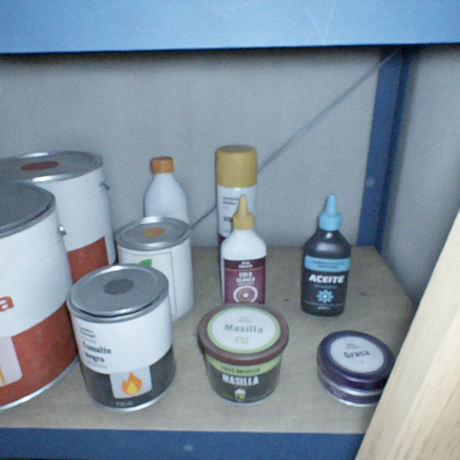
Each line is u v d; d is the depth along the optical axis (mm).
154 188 604
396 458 181
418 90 569
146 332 371
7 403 402
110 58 615
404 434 174
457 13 228
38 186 459
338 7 229
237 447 386
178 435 382
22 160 601
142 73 623
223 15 233
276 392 418
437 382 160
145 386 392
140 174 691
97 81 630
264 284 528
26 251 373
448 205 487
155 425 384
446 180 492
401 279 633
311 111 637
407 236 610
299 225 720
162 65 617
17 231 361
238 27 235
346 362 406
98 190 566
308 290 523
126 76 625
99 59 617
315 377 436
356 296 578
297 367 451
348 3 228
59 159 602
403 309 547
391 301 564
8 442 396
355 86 614
